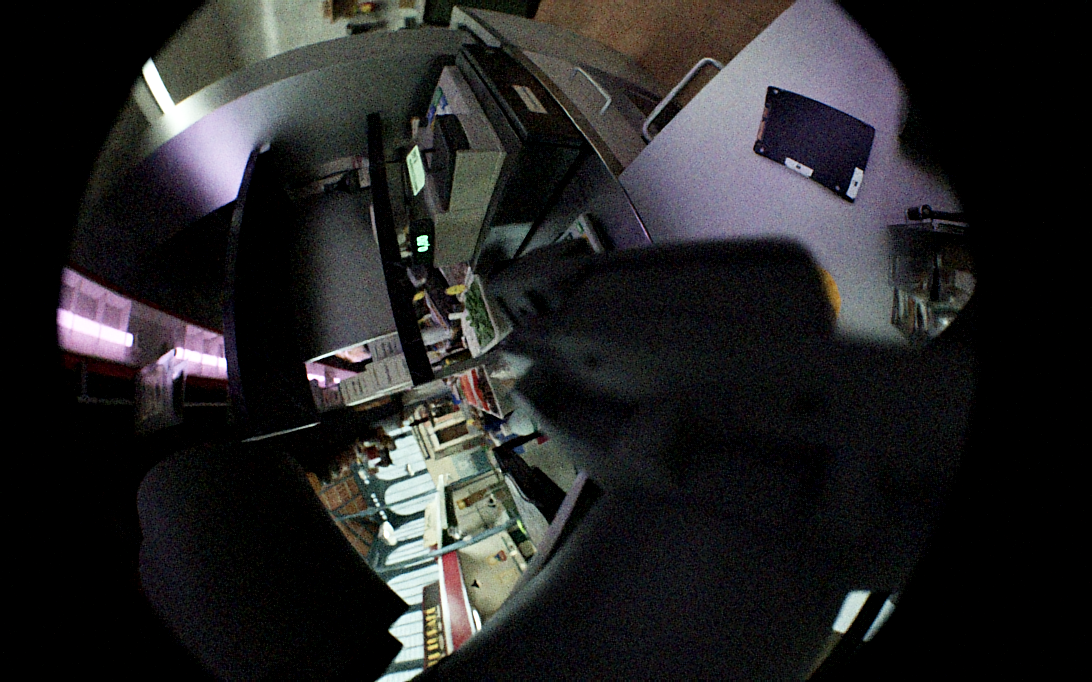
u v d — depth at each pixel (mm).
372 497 11012
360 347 1759
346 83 306
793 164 97
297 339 491
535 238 528
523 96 278
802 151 84
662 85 685
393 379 453
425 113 499
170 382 165
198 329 375
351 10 567
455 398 8348
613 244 339
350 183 499
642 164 243
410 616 4290
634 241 303
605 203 323
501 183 353
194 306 433
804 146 80
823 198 88
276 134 311
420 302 2862
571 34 557
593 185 328
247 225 303
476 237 519
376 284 590
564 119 291
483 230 485
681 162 199
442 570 3804
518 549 4242
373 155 402
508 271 53
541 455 4009
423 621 2406
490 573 4577
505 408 1410
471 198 383
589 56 479
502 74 285
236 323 262
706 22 313
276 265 434
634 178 262
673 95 168
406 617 4255
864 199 53
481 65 278
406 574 6525
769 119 94
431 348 2612
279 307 431
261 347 331
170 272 300
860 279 78
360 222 603
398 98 417
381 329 573
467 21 386
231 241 268
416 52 317
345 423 2338
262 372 317
